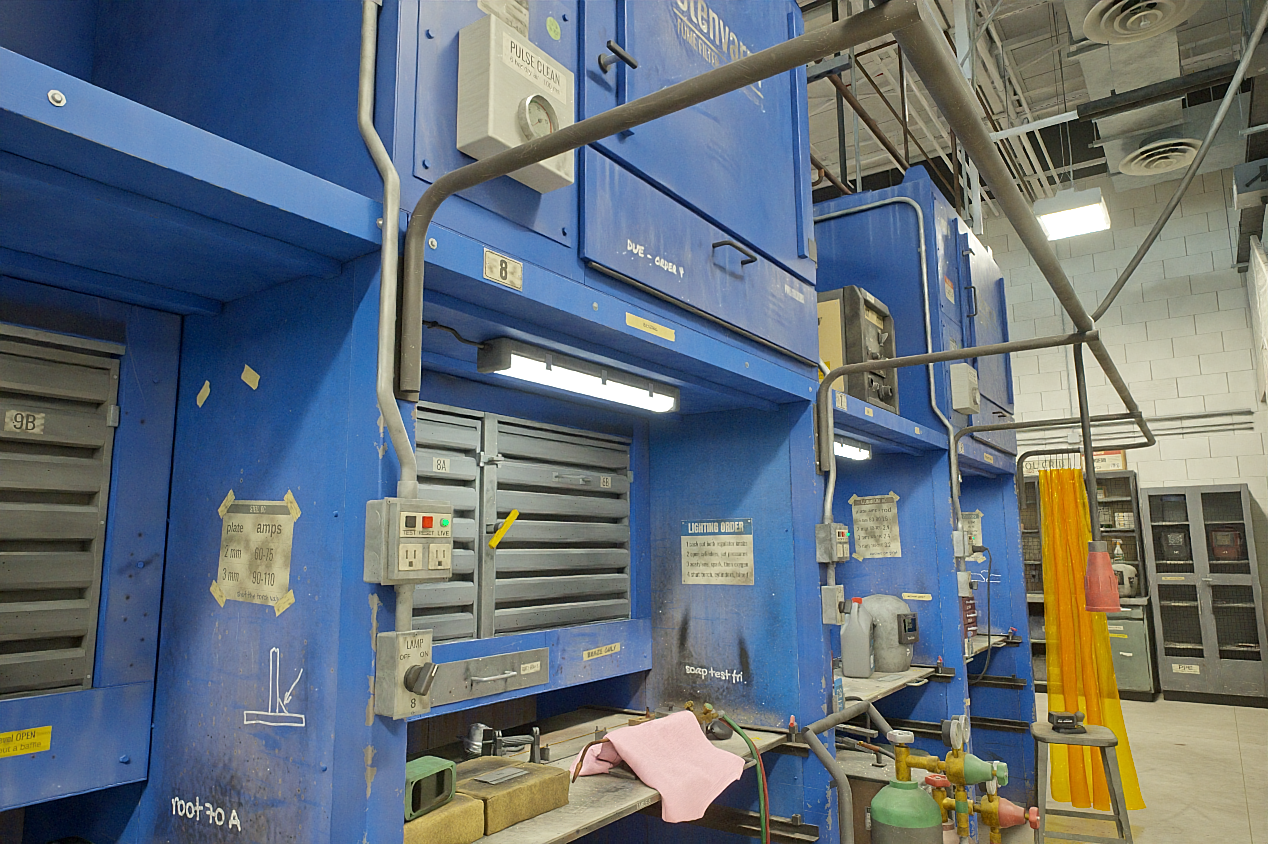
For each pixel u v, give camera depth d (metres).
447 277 1.252
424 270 1.220
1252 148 5.408
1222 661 7.264
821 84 8.380
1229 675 7.224
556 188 1.372
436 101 1.215
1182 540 7.636
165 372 1.396
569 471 2.287
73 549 1.308
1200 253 8.133
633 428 2.534
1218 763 5.328
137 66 1.675
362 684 1.041
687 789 1.758
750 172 2.066
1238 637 7.584
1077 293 8.725
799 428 2.312
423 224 1.125
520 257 1.341
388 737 1.043
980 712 4.623
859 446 3.177
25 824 1.557
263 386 1.264
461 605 1.934
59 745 1.218
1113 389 8.424
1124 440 8.314
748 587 2.348
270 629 1.177
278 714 1.141
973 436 3.840
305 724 1.104
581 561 2.293
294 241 1.102
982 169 1.118
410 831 1.314
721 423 2.464
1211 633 7.329
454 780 1.440
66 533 1.267
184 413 1.396
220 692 1.231
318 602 1.120
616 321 1.546
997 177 1.143
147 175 0.906
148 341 1.378
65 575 1.260
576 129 0.966
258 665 1.183
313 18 1.305
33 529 1.231
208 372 1.366
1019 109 7.149
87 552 1.299
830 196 10.538
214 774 1.214
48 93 0.792
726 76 0.853
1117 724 6.521
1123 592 7.604
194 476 1.351
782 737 2.195
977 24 5.948
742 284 1.967
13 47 1.697
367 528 1.038
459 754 2.032
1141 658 7.460
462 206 1.243
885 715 3.503
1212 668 7.295
